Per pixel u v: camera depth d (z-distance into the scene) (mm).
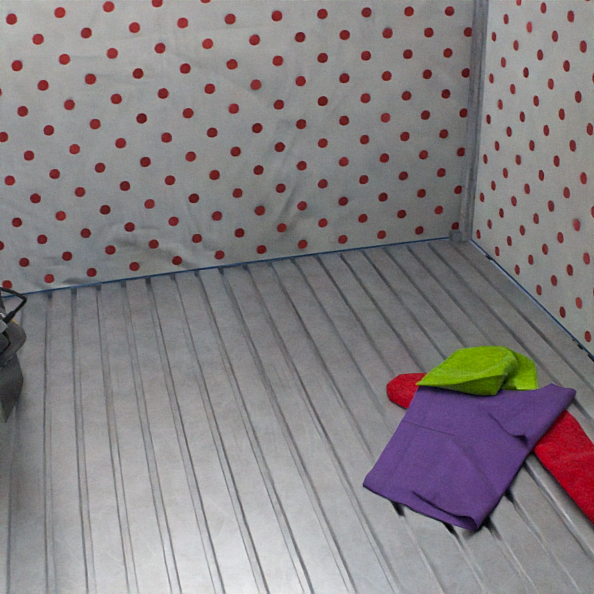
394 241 1410
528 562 759
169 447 931
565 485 845
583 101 1004
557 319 1170
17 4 1035
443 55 1252
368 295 1271
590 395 1007
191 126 1205
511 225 1270
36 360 1097
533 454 908
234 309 1242
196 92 1179
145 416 1004
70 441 939
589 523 802
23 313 1239
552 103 1082
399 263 1352
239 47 1161
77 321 1194
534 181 1174
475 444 921
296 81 1213
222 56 1161
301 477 886
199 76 1168
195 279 1307
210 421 995
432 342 1142
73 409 996
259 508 841
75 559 770
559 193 1109
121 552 781
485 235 1370
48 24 1063
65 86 1118
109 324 1183
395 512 832
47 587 739
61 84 1115
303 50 1189
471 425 951
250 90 1201
